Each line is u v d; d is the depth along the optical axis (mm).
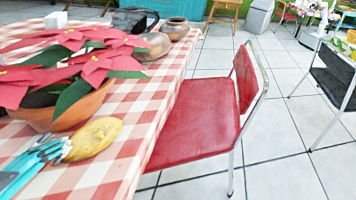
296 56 1994
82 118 333
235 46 1951
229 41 2059
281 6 2744
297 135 950
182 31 728
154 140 386
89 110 337
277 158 807
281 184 706
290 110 1128
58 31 288
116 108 381
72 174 259
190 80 802
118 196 245
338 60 880
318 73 1096
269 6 2364
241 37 2264
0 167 252
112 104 389
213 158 755
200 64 1460
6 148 275
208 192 637
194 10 2438
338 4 3741
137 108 391
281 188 693
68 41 275
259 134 913
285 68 1667
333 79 1055
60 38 271
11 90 213
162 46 558
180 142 515
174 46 709
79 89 264
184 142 518
